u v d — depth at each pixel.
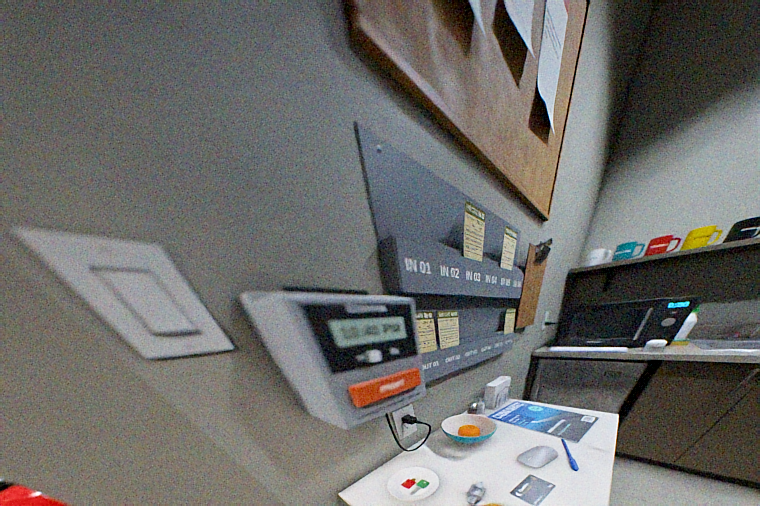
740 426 0.940
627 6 0.650
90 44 0.142
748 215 0.921
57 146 0.145
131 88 0.156
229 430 0.275
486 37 0.337
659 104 0.888
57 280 0.161
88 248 0.163
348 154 0.266
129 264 0.178
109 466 0.211
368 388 0.263
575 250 1.156
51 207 0.150
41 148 0.142
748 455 0.982
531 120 0.489
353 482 0.486
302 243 0.263
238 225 0.219
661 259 1.002
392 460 0.544
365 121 0.267
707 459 1.079
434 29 0.280
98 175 0.158
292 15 0.198
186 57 0.168
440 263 0.405
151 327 0.194
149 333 0.198
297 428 0.342
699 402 0.969
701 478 1.179
